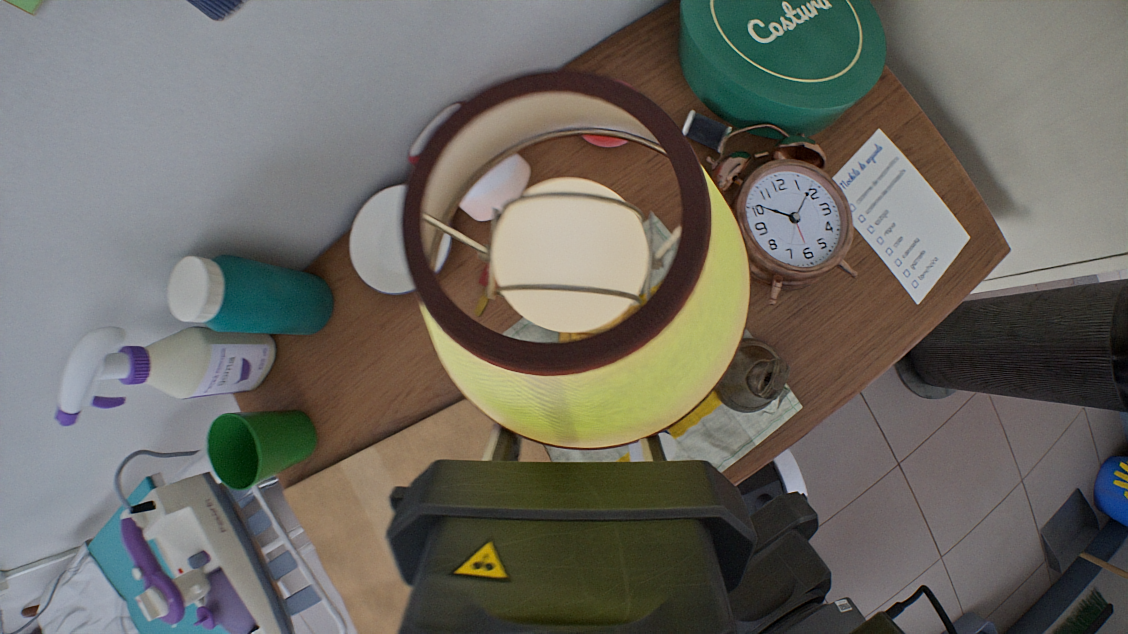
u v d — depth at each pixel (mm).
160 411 505
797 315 384
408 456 438
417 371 445
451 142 91
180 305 302
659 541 117
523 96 89
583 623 92
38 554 536
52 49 125
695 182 81
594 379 97
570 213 113
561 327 128
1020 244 360
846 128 372
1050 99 231
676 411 162
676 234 96
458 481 141
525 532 124
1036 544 984
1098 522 865
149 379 327
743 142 391
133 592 528
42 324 250
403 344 447
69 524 550
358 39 261
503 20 322
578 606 100
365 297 455
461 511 130
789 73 316
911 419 1097
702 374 143
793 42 315
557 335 420
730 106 366
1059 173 264
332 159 355
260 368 453
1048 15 184
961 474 1060
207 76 210
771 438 388
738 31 323
